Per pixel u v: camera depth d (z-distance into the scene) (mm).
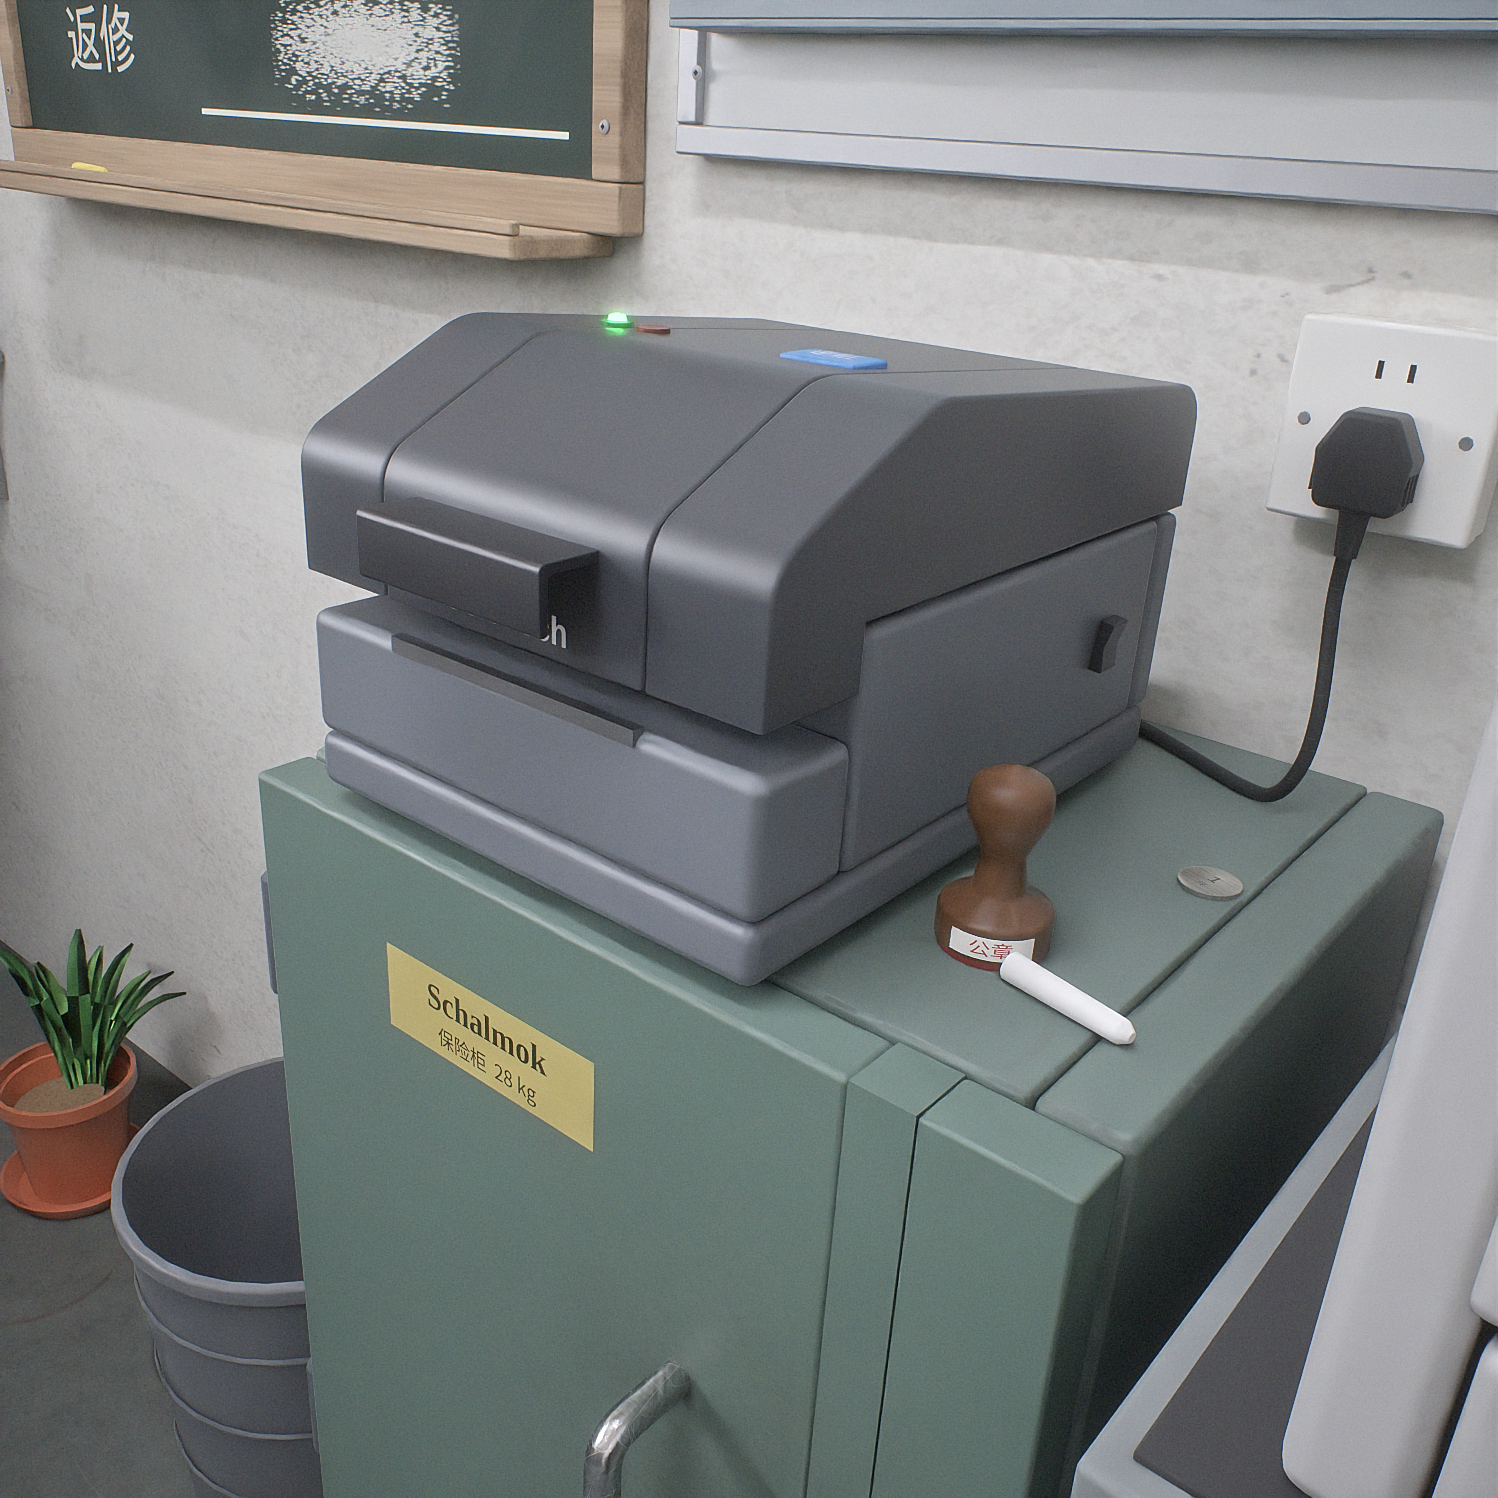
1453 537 592
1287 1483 335
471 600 456
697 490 444
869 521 436
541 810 505
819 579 424
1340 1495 321
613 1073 515
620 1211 536
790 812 450
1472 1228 285
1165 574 632
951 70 698
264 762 1333
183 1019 1608
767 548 415
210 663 1346
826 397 464
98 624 1471
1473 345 567
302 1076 670
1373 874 580
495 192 905
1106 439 546
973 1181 417
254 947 1450
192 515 1293
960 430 461
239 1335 1004
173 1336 1030
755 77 770
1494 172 560
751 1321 503
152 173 1142
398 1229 652
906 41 709
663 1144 507
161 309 1231
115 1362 1284
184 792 1453
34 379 1412
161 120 1130
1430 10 531
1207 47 620
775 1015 469
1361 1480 317
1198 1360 368
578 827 495
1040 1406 426
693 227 841
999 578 518
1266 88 610
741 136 779
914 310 763
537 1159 562
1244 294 652
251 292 1140
